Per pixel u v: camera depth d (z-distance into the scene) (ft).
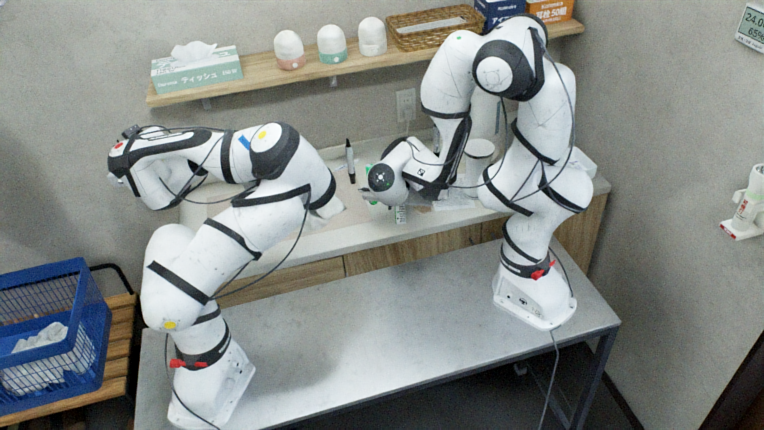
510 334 4.291
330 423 6.613
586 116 5.910
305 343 4.333
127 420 6.793
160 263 3.316
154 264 3.322
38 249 5.888
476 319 4.423
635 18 4.803
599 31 5.354
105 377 5.598
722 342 4.622
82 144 5.284
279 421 3.828
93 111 5.112
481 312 4.476
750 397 4.883
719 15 3.924
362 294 4.699
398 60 4.931
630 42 4.938
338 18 5.194
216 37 4.994
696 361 5.007
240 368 4.100
